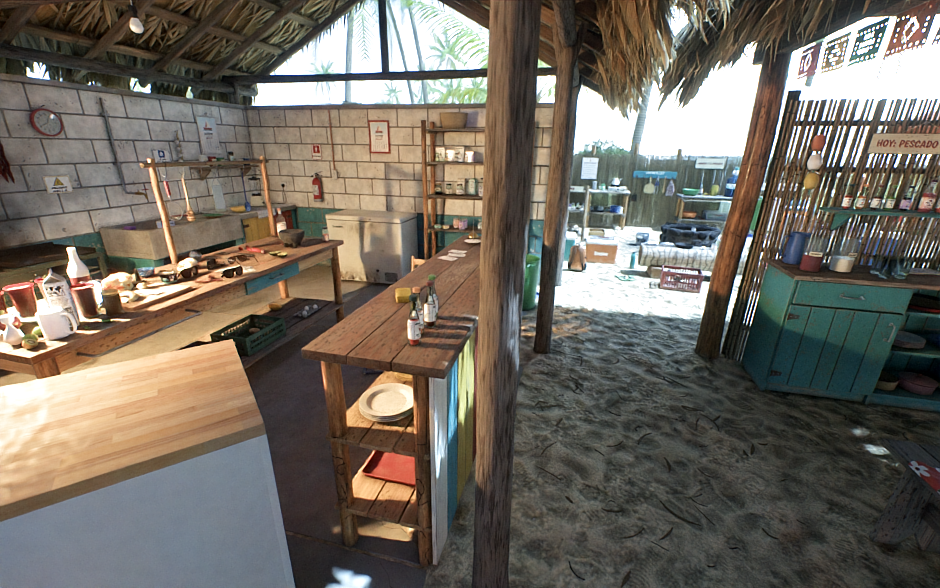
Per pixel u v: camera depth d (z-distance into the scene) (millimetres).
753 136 2935
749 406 2893
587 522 1970
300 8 5081
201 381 1347
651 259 5729
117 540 1024
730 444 2511
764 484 2209
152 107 4409
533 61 922
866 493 2164
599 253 6471
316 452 2387
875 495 2153
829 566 1775
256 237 5238
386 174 5420
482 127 4937
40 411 1184
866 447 2503
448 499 1798
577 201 9847
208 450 1086
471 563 1759
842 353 2829
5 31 3371
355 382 3103
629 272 6053
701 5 1294
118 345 2000
